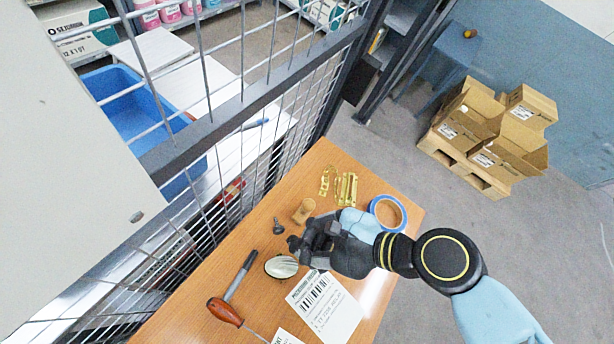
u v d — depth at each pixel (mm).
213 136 297
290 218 586
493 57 2231
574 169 2459
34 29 98
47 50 106
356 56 632
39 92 113
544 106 1955
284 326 477
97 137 151
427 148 2087
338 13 2308
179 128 582
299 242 443
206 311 455
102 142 156
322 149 715
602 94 1991
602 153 2246
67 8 1386
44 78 111
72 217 174
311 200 543
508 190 1970
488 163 1952
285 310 490
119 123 624
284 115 791
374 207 638
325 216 441
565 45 1926
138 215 234
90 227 196
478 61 2315
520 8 1931
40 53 104
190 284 469
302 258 421
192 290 465
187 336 431
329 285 536
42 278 188
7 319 184
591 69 1932
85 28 138
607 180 2358
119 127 619
